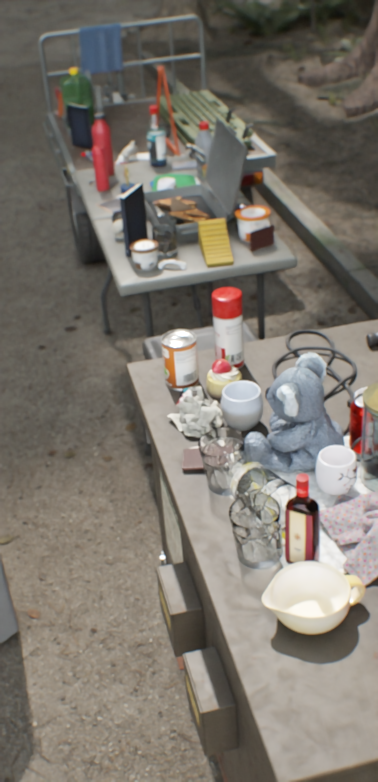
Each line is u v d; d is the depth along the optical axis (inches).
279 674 51.12
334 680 50.50
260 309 123.88
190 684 66.21
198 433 70.93
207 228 117.99
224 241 117.40
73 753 91.06
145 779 88.05
